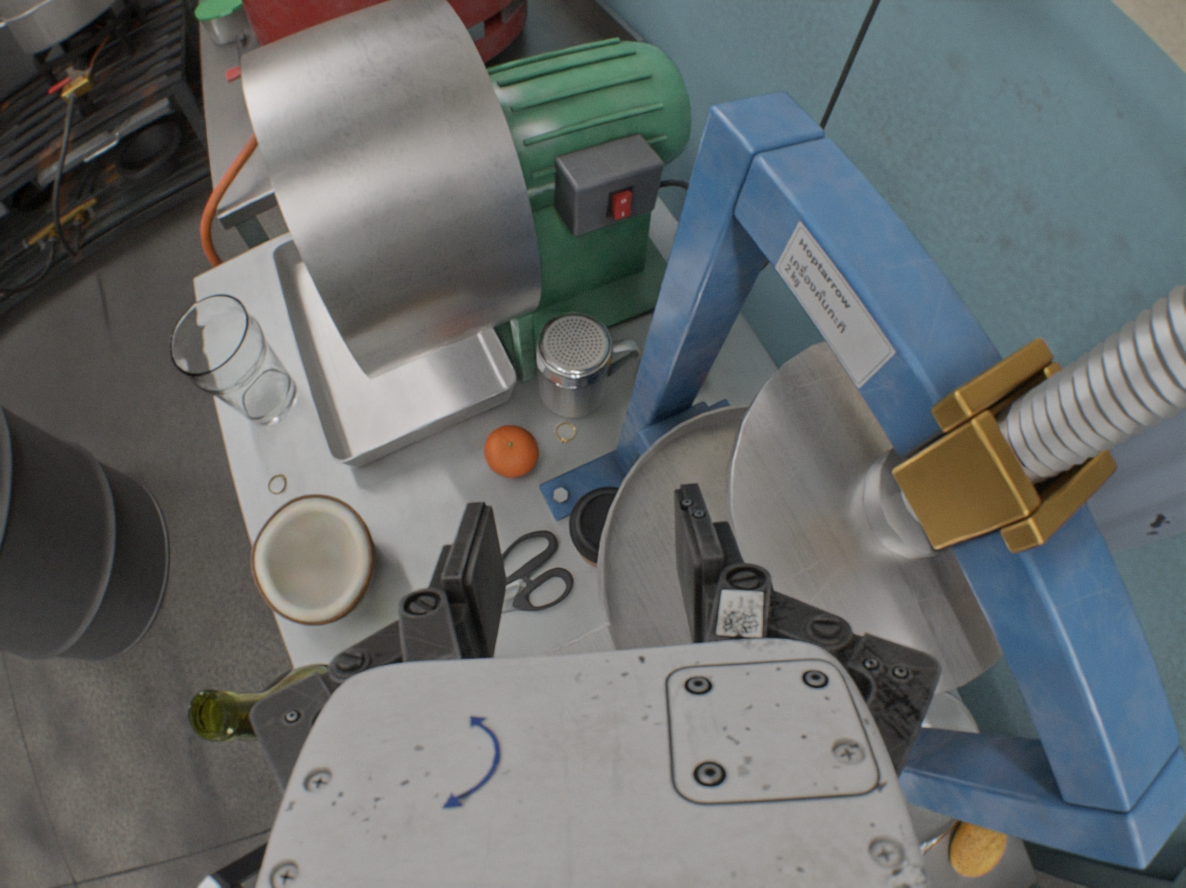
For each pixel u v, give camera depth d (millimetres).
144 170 1229
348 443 596
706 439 443
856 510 225
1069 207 353
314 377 599
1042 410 138
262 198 713
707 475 434
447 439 606
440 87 328
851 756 77
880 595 214
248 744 1013
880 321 176
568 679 99
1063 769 151
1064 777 151
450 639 122
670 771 77
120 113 1012
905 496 191
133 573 993
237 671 1062
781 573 215
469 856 66
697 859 63
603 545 386
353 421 605
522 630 547
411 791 77
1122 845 124
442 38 328
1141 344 100
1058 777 154
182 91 1071
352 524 505
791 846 63
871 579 216
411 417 610
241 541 1155
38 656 825
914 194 505
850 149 554
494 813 72
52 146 971
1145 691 136
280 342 635
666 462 435
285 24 612
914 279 181
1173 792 122
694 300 294
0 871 786
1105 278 349
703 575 139
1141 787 124
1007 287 450
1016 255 425
